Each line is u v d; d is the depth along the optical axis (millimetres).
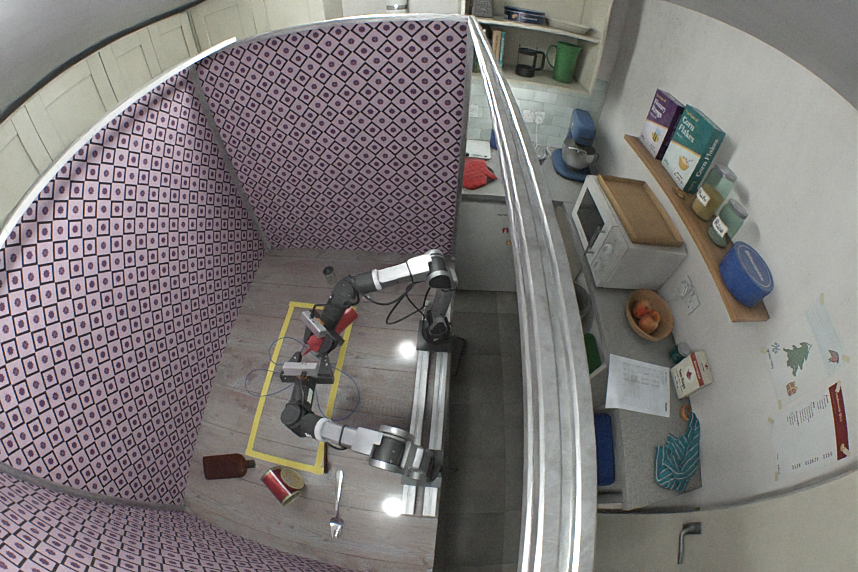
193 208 962
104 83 621
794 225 449
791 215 456
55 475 320
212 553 529
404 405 1098
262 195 1270
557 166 1701
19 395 275
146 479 671
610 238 1093
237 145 1050
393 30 704
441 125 962
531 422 102
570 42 1285
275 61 777
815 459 257
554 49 1343
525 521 83
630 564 776
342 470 958
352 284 831
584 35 1076
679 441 811
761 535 281
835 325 293
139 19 575
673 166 908
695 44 674
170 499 758
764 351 571
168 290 875
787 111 368
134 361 712
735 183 691
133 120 589
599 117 1661
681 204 832
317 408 1088
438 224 1341
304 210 1334
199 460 933
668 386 954
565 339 108
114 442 576
